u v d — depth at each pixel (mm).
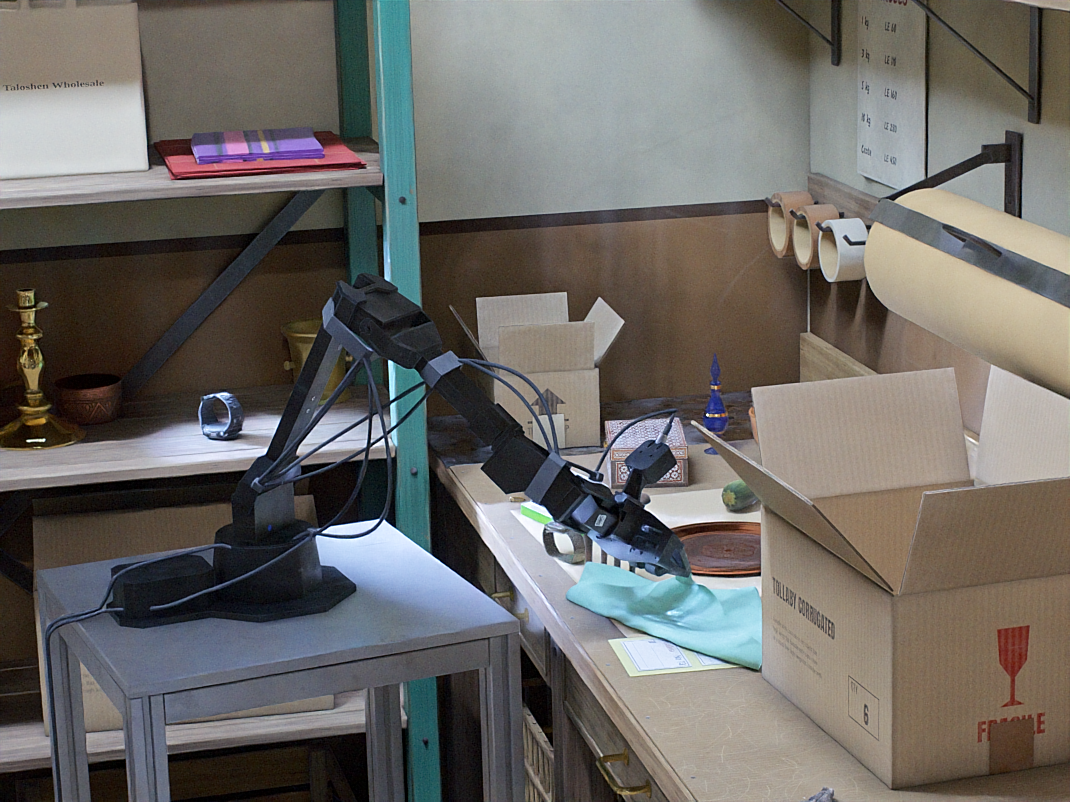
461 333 3895
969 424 3384
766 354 4020
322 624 2933
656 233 3930
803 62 3920
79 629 2959
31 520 3809
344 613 2970
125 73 3400
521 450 2813
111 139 3416
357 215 3764
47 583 3120
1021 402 2634
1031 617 2397
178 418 3648
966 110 3305
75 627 2980
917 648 2367
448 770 3997
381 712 3374
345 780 3795
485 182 3848
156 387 3805
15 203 3267
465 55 3795
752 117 3922
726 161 3929
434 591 3043
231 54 3714
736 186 3942
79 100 3394
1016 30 3124
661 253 3939
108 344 3773
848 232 3594
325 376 2945
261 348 3828
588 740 2958
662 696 2662
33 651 3858
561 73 3835
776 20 3894
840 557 2702
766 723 2577
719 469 3545
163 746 2778
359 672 2860
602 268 3923
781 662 2647
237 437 3528
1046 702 2423
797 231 3778
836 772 2443
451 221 3850
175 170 3355
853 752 2477
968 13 3271
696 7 3859
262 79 3733
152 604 2949
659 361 3981
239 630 2920
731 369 4012
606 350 3660
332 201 3800
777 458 2671
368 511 3878
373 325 2828
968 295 2788
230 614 2957
